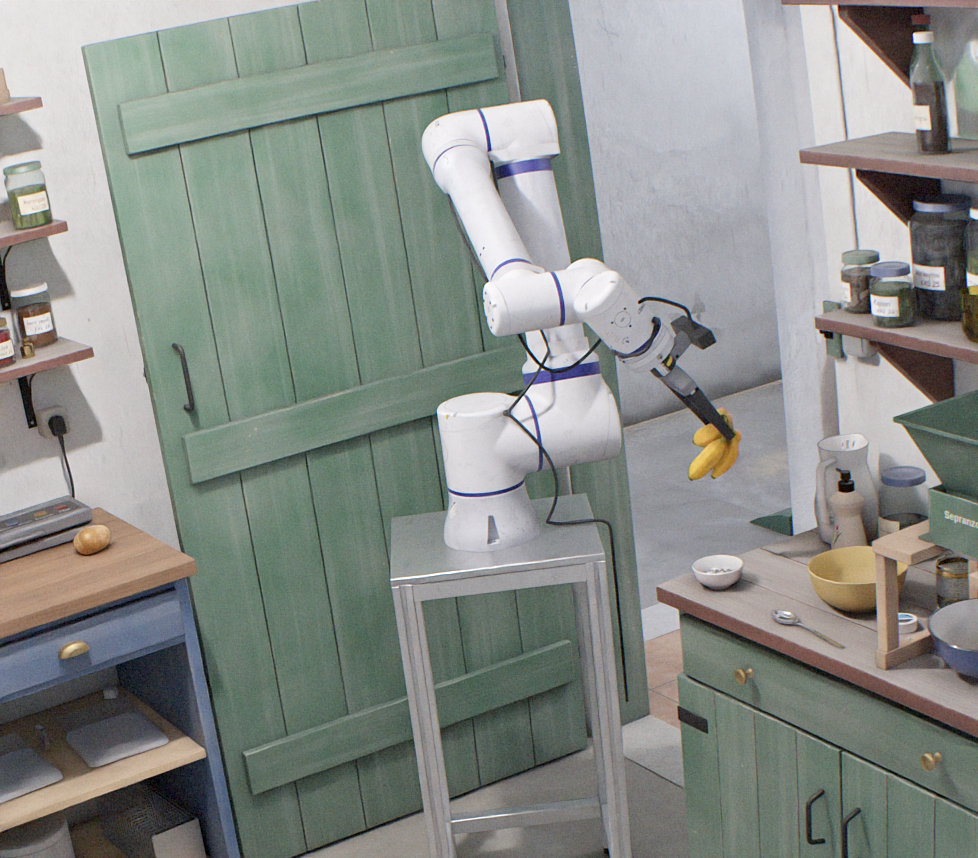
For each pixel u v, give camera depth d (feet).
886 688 9.081
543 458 11.656
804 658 9.655
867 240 10.309
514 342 13.681
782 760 10.261
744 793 10.731
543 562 11.495
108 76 11.814
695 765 11.135
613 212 22.230
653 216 22.498
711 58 22.098
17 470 13.945
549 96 13.276
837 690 9.584
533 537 11.879
